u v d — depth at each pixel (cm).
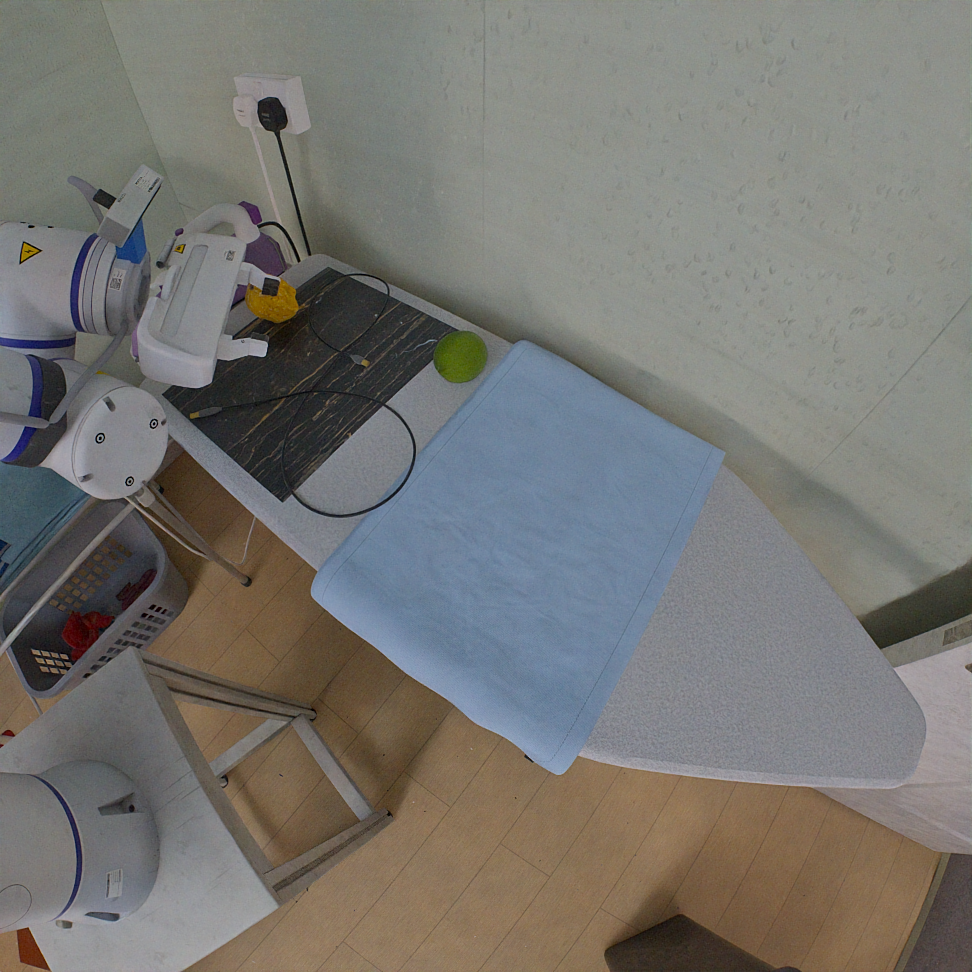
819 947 84.2
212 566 137.2
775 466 60.2
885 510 52.4
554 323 67.2
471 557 48.2
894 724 39.0
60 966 31.0
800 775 37.3
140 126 88.9
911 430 43.3
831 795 102.8
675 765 38.5
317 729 115.6
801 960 83.0
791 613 45.5
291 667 123.5
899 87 23.9
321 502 51.1
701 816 105.4
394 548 48.5
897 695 40.5
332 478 52.6
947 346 35.1
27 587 106.8
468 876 98.7
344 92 55.5
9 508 81.6
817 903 90.7
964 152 23.9
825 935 85.7
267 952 85.3
